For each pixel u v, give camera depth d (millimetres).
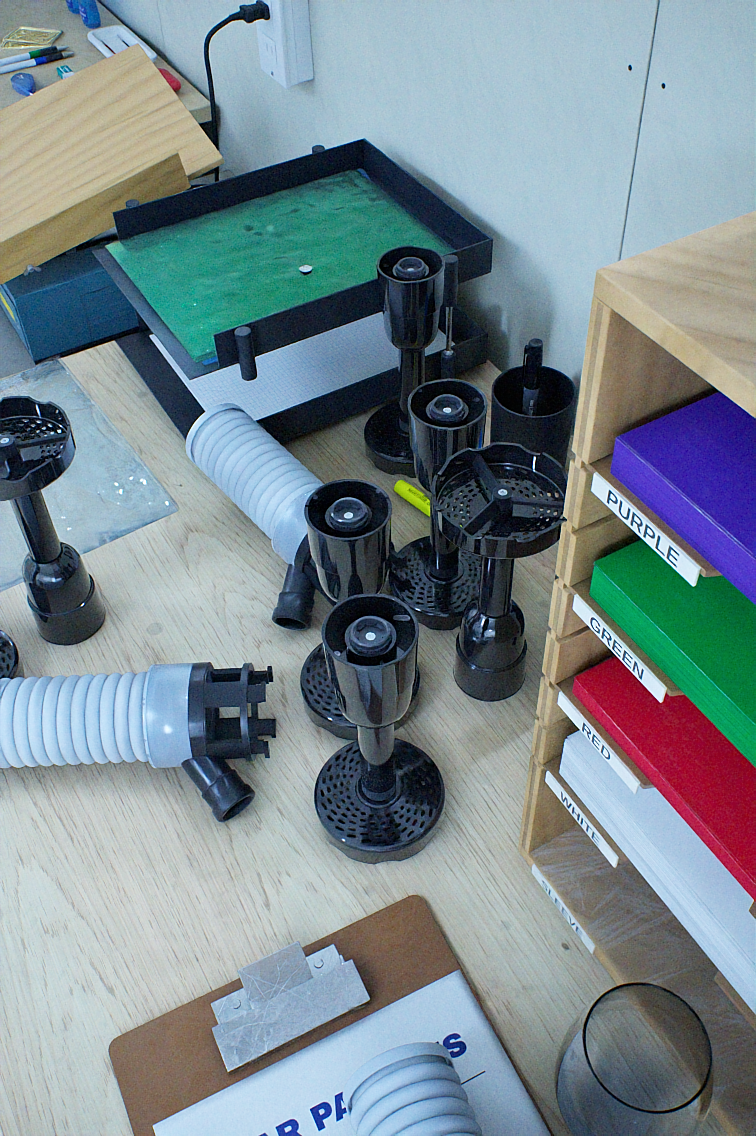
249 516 973
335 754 817
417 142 1175
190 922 751
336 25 1231
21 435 822
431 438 794
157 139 1278
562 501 756
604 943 721
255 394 1123
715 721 494
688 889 583
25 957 737
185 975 726
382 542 728
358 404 1100
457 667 870
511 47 964
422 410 835
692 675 496
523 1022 699
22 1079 683
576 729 672
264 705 875
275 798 817
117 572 981
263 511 942
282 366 1154
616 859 636
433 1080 610
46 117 1318
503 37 969
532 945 733
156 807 814
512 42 960
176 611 947
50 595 882
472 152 1087
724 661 489
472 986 716
